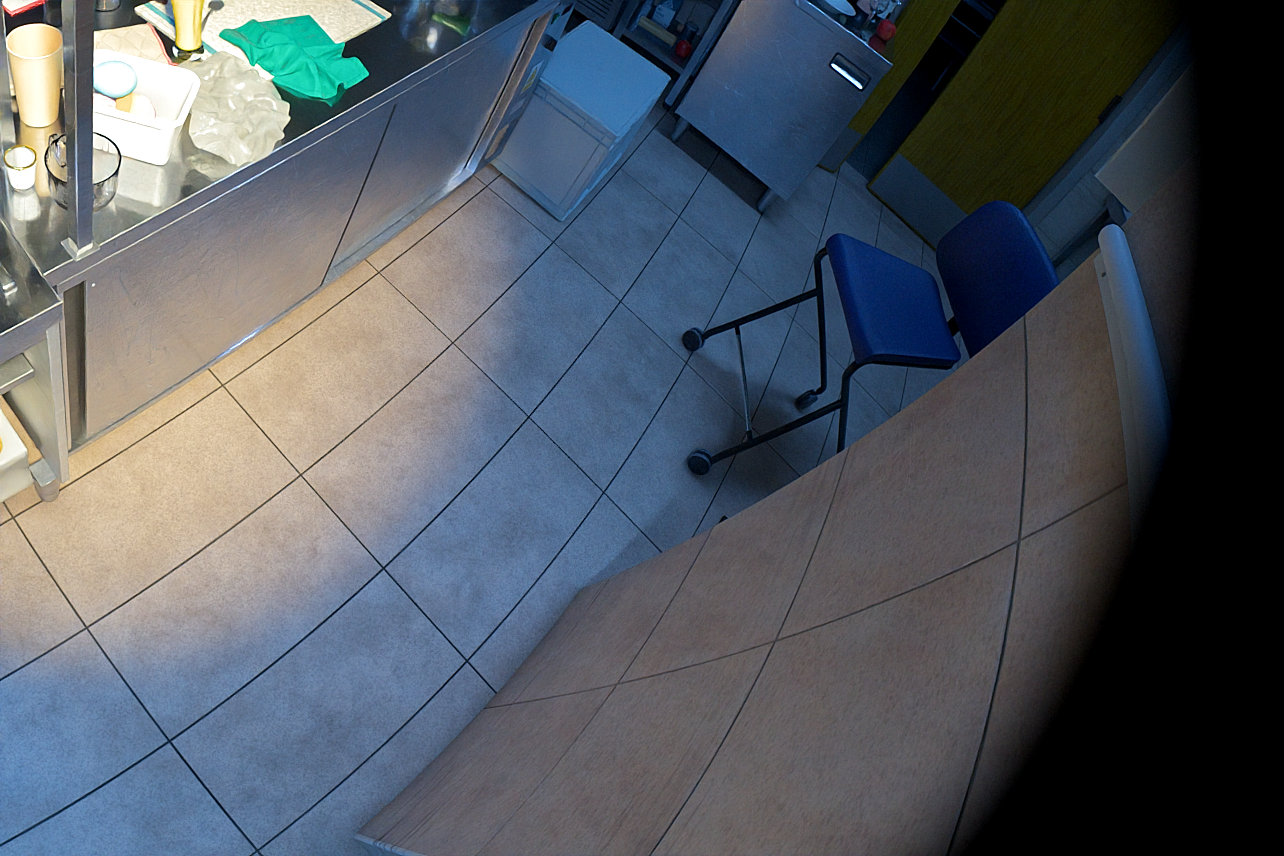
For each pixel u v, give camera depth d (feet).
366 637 4.282
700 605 2.524
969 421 1.412
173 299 4.128
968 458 1.301
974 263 3.091
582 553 4.537
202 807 3.494
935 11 5.425
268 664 4.194
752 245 6.736
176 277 3.955
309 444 5.404
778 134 6.457
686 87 8.964
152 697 4.053
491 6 4.781
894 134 8.450
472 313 6.253
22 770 3.676
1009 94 4.906
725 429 5.131
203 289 4.300
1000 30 4.827
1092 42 3.575
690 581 2.843
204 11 4.529
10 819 3.428
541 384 5.677
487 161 6.883
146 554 4.799
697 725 1.725
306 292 5.668
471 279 6.533
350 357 5.965
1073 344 1.002
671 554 3.375
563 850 1.685
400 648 4.199
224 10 4.544
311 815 3.404
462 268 6.630
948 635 0.895
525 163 7.233
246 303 4.940
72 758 3.746
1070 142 4.132
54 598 4.556
